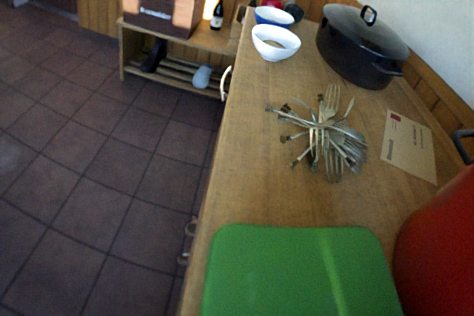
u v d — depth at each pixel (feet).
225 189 0.751
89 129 3.146
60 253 1.433
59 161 2.434
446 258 0.335
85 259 1.482
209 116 4.238
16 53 3.995
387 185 0.826
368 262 0.361
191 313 0.339
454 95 1.269
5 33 4.400
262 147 0.989
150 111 3.959
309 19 4.788
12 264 1.146
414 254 0.433
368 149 1.048
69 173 2.342
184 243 1.997
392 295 0.283
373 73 1.525
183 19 3.861
